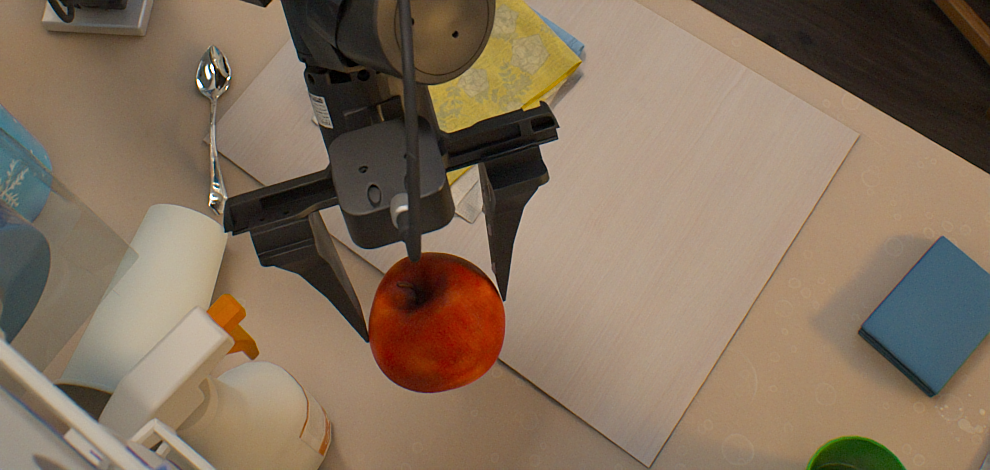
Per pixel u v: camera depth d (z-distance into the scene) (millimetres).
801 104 920
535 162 613
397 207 501
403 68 475
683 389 830
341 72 583
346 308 625
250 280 891
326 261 604
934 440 806
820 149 902
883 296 852
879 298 852
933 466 798
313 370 858
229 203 607
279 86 959
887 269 861
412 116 470
